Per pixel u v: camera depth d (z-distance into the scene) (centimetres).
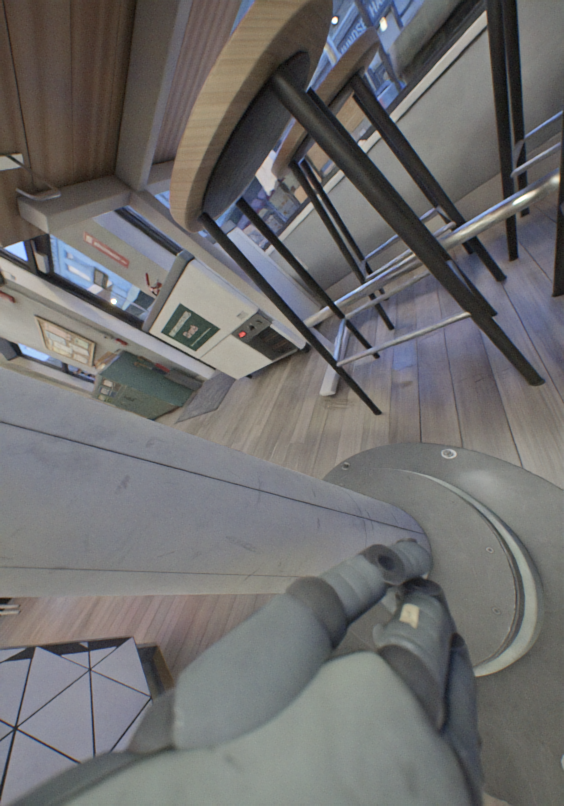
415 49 91.4
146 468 14.0
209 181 31.8
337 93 50.8
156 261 168.0
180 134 68.5
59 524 10.9
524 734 24.7
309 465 79.0
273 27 21.1
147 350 289.8
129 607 98.6
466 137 86.1
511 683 27.0
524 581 27.9
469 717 6.7
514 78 58.6
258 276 43.6
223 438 147.6
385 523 28.6
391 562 9.2
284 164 61.6
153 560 13.2
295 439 94.1
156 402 328.5
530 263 69.6
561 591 28.6
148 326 147.0
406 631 7.3
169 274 105.9
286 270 150.4
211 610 68.4
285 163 61.4
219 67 22.0
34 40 31.4
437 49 91.3
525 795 22.8
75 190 52.0
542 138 82.6
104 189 56.5
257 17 20.6
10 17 28.4
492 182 94.5
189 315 129.0
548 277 62.7
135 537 12.6
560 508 32.9
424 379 69.0
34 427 11.7
